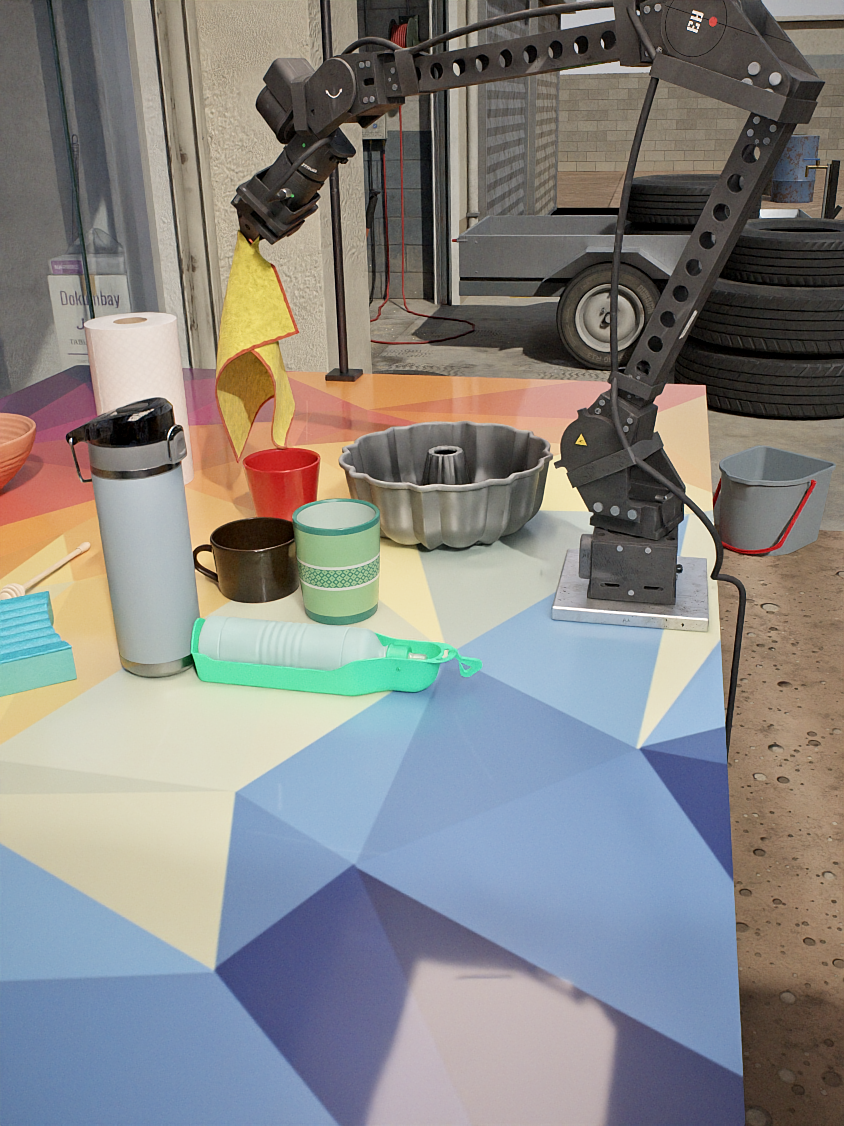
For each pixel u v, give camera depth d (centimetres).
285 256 304.2
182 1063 58.6
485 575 118.4
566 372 571.4
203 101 290.4
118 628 97.3
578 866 73.1
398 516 121.3
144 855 75.2
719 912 68.5
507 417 177.2
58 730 90.8
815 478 332.5
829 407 470.7
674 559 104.7
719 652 100.7
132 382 139.9
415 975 64.2
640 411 103.3
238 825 78.2
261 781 83.3
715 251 93.6
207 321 316.0
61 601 114.8
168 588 95.0
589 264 568.8
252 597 112.6
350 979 64.1
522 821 77.8
